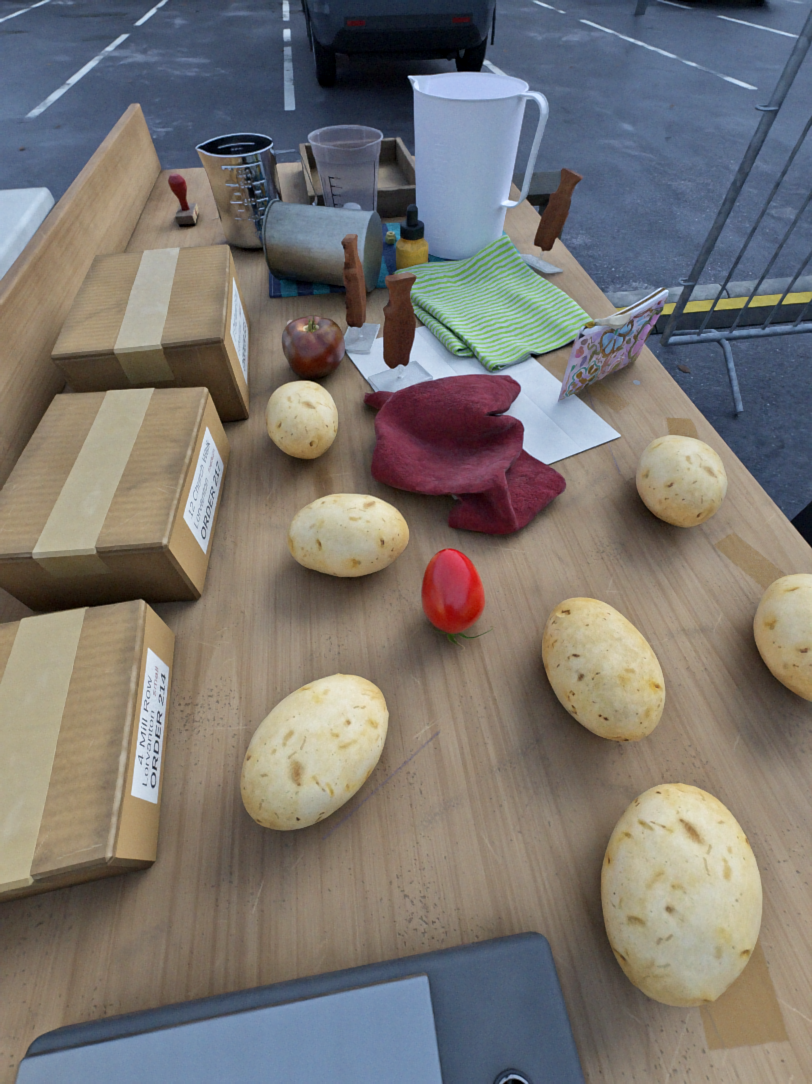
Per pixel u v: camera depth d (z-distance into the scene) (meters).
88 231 0.684
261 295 0.711
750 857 0.244
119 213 0.797
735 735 0.335
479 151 0.647
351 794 0.280
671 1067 0.240
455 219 0.716
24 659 0.308
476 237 0.738
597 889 0.283
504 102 0.612
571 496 0.470
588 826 0.303
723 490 0.402
